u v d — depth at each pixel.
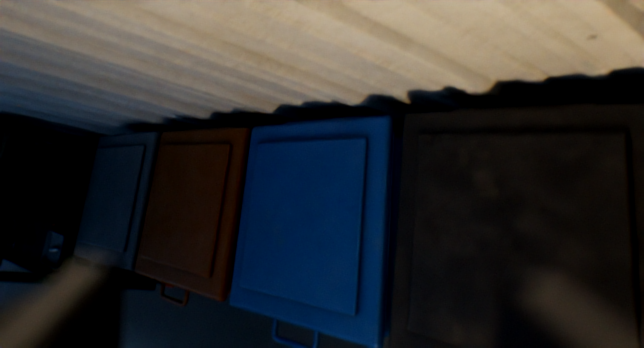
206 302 2.183
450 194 0.869
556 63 0.800
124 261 1.557
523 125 0.827
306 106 1.268
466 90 0.918
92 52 1.052
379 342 0.900
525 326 0.073
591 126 0.756
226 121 1.547
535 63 0.812
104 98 1.527
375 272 0.938
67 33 1.007
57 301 0.070
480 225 0.818
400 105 1.160
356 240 0.976
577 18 0.651
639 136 0.710
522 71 0.833
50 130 2.305
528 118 0.824
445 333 0.807
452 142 0.895
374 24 0.742
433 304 0.835
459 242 0.834
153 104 1.431
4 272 1.855
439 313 0.823
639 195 0.690
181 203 1.417
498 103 0.965
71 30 0.962
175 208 1.431
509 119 0.846
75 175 2.217
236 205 1.278
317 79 1.036
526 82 0.901
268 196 1.181
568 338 0.063
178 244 1.372
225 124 1.562
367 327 0.917
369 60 0.886
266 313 1.096
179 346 2.223
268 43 0.877
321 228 1.044
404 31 0.767
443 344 0.815
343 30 0.738
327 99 1.184
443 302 0.824
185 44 0.898
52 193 2.337
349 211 1.007
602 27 0.616
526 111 0.830
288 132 1.212
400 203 0.944
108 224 1.673
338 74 0.985
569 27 0.678
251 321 1.969
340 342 1.667
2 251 1.889
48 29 0.997
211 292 1.238
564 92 0.901
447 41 0.780
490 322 0.765
